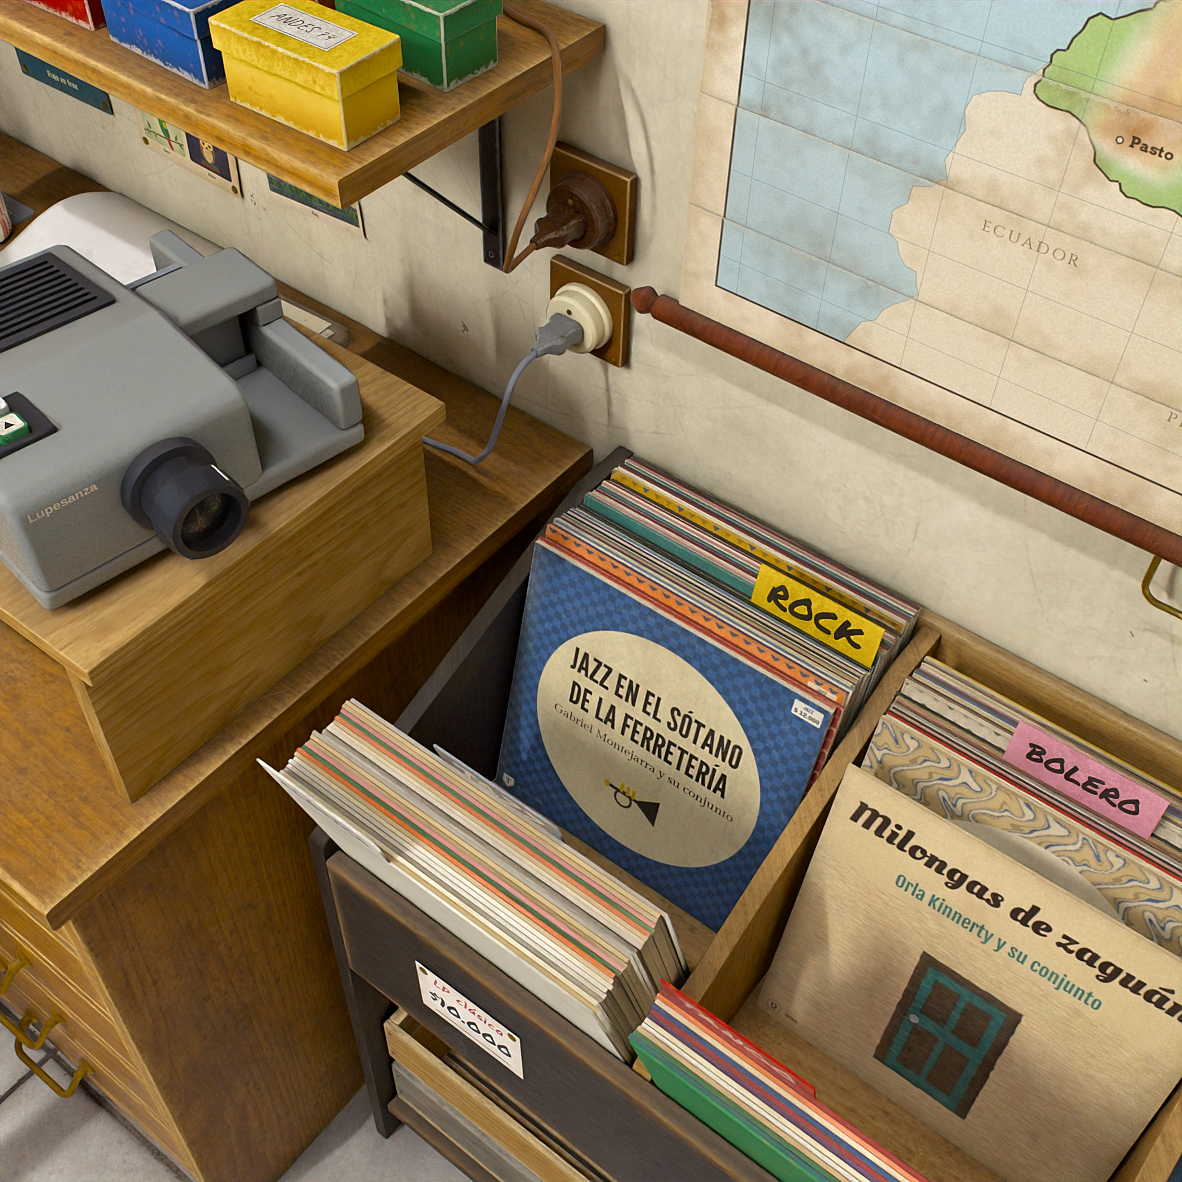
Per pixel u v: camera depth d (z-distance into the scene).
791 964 1.260
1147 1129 1.109
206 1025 1.375
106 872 1.080
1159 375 0.934
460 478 1.377
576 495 1.340
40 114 1.717
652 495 1.323
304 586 1.159
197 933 1.276
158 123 1.559
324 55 0.912
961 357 1.023
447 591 1.309
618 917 1.022
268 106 0.966
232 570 1.027
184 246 1.160
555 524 1.287
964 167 0.934
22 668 1.200
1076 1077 1.115
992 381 1.019
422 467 1.219
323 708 1.267
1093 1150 1.136
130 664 1.025
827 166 1.000
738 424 1.263
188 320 1.035
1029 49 0.861
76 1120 1.762
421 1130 1.669
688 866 1.346
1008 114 0.893
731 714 1.226
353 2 1.007
